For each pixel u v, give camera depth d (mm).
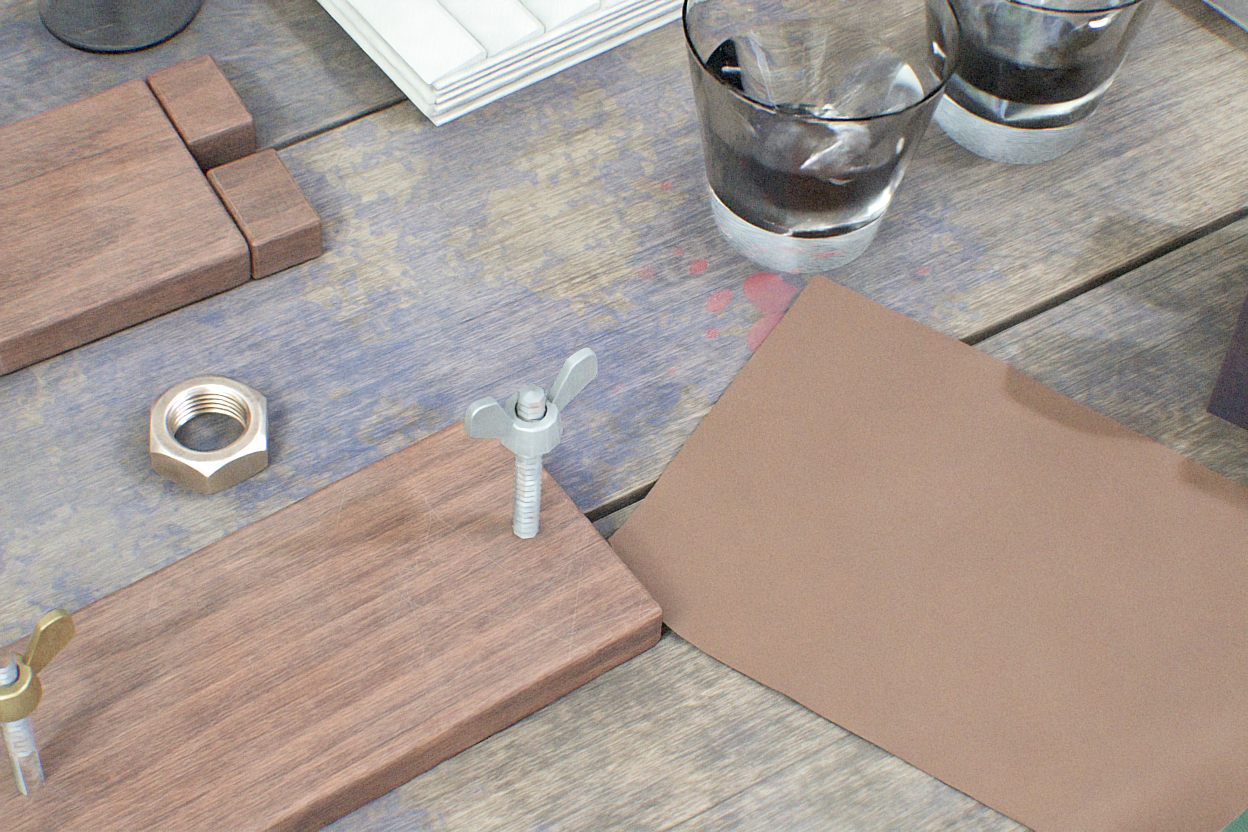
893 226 829
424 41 842
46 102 848
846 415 773
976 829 684
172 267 776
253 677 681
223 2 885
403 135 844
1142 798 695
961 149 855
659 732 699
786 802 687
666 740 698
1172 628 730
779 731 701
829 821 683
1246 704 713
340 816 672
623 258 813
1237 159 860
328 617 695
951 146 855
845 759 696
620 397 776
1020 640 725
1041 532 750
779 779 691
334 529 714
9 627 709
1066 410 782
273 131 844
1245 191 850
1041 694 713
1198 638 728
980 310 807
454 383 776
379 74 864
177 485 745
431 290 800
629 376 781
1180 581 741
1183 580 741
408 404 769
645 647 711
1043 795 690
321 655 687
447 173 834
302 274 801
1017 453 769
